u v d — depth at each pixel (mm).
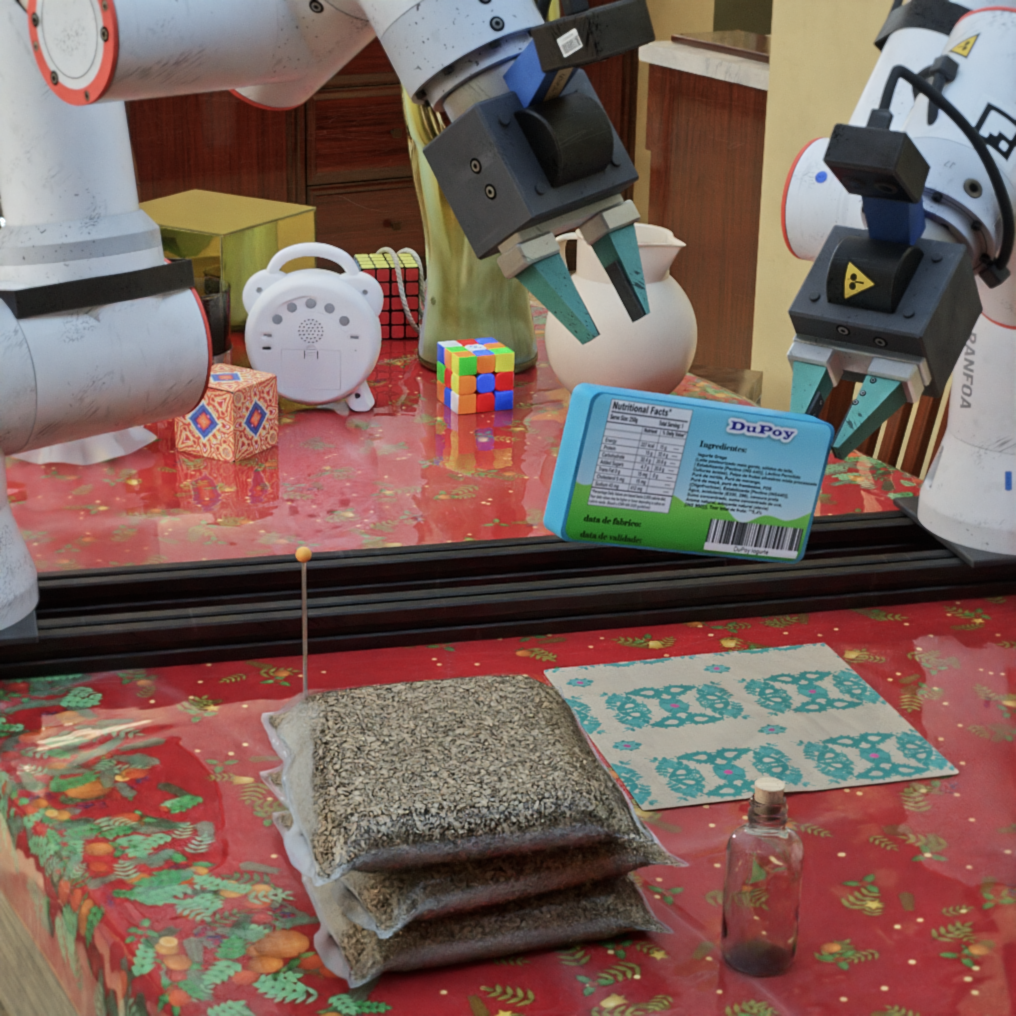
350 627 1470
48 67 1102
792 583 1542
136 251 1435
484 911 1093
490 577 1578
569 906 1106
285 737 1159
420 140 2022
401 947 1075
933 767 1318
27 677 1416
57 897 1182
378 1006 1059
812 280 1152
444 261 2081
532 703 1170
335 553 1564
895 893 1174
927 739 1359
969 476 1587
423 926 1082
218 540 1668
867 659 1477
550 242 1072
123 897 1150
